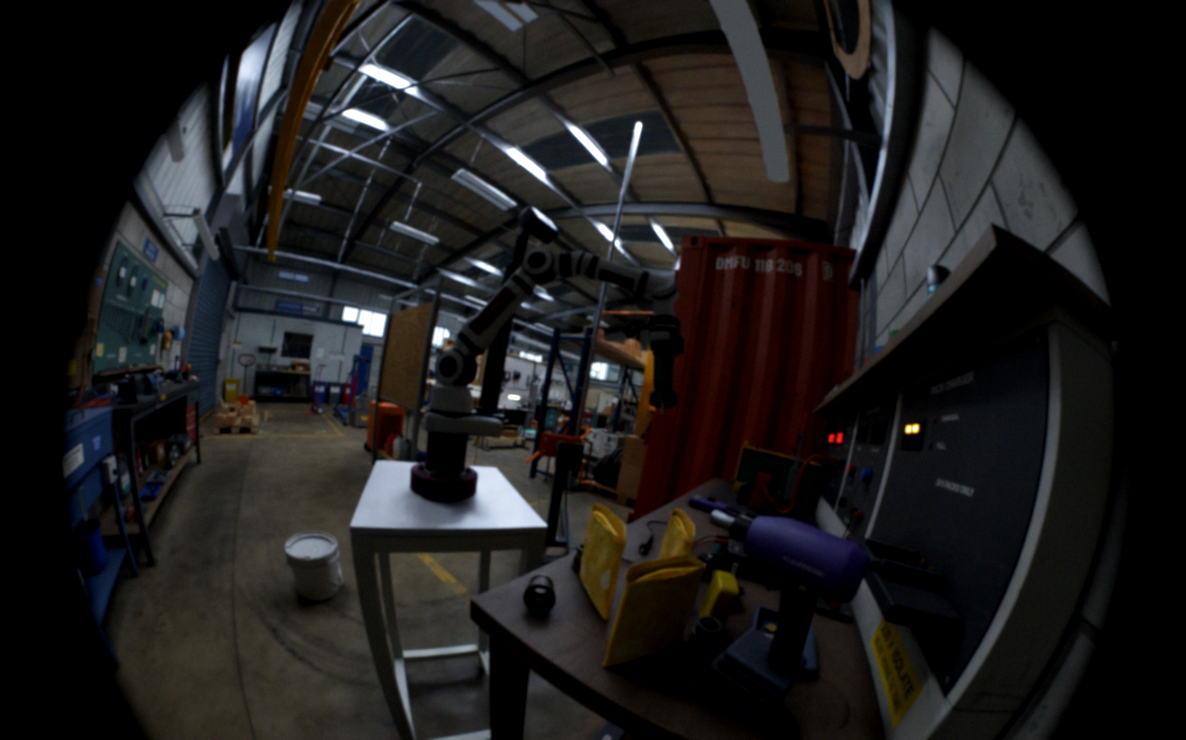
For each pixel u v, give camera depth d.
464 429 0.653
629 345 5.138
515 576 1.893
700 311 2.010
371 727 0.630
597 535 0.435
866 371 0.504
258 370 4.849
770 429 1.813
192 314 1.483
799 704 0.248
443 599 1.480
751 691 0.236
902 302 0.692
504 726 0.409
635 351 5.334
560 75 2.104
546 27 1.377
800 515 1.120
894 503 0.409
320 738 0.476
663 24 1.187
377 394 3.113
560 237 8.625
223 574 0.810
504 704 0.398
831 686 0.268
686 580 0.322
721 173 3.719
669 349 0.604
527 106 3.009
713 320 1.995
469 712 0.862
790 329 1.711
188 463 1.420
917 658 0.187
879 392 0.607
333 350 7.127
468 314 13.883
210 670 0.355
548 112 3.152
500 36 1.488
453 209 6.690
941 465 0.267
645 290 0.615
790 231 3.817
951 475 0.236
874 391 0.617
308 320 5.862
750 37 0.277
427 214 6.724
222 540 1.004
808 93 1.436
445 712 0.826
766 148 0.733
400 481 0.678
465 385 0.691
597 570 0.417
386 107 2.604
